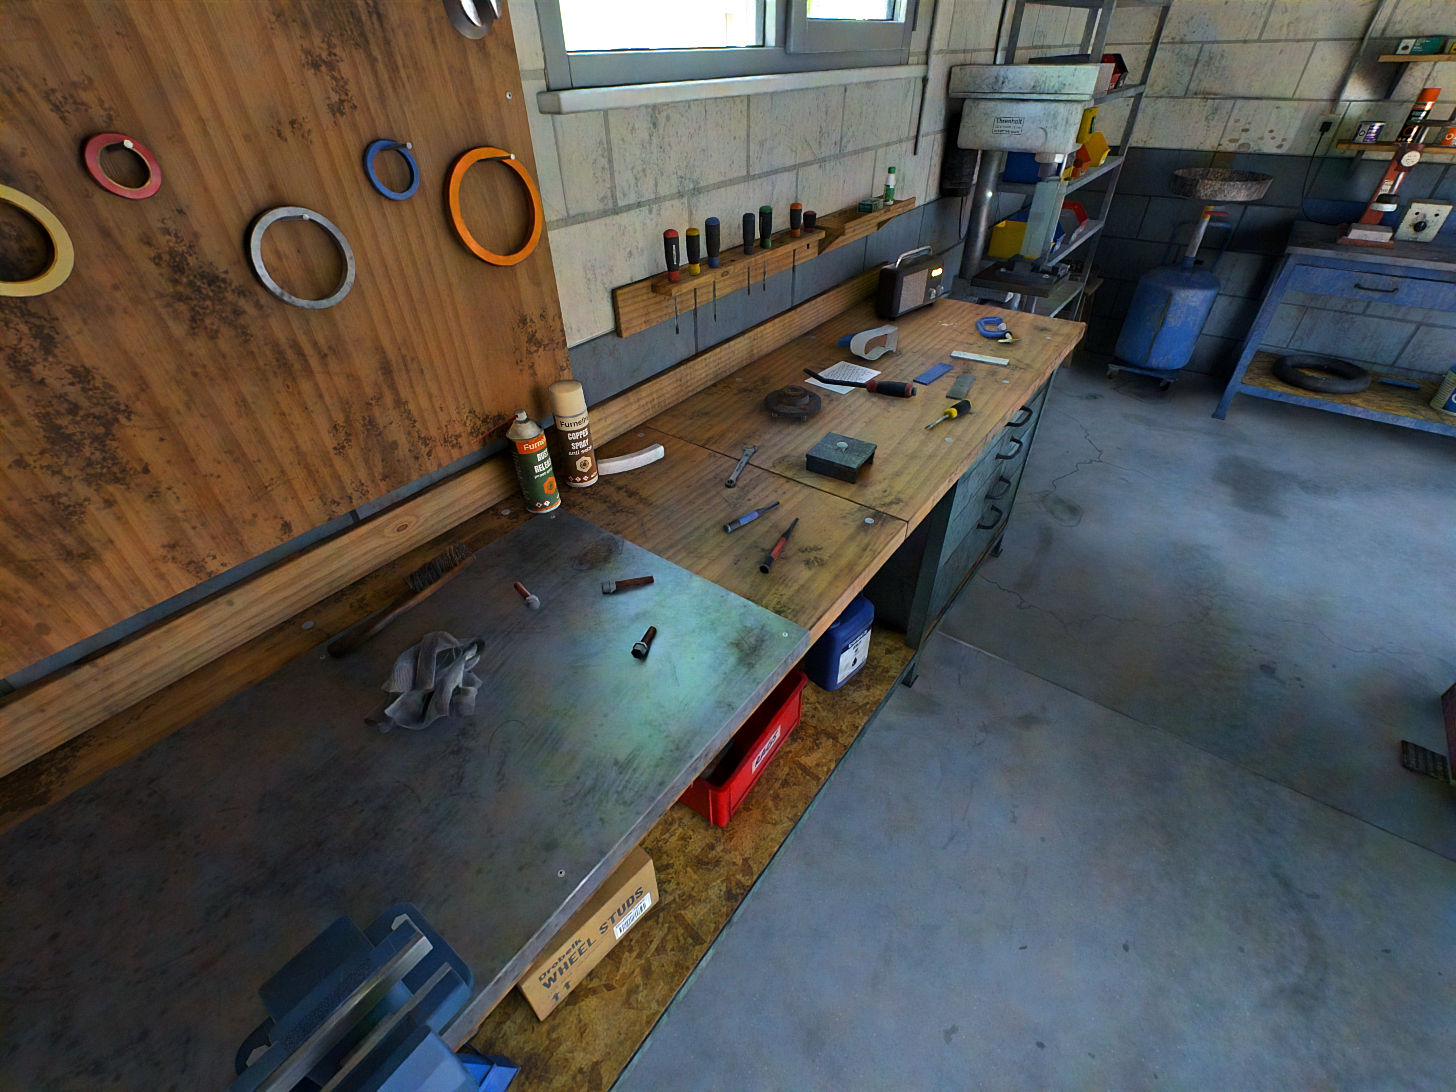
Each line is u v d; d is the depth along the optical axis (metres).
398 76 0.876
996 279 2.385
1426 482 2.873
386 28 0.845
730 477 1.316
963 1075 1.259
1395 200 2.758
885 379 1.697
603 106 1.106
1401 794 1.703
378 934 0.635
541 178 1.123
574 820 0.740
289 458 0.939
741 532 1.176
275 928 0.655
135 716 0.873
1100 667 2.068
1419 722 1.878
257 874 0.699
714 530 1.183
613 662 0.930
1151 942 1.437
